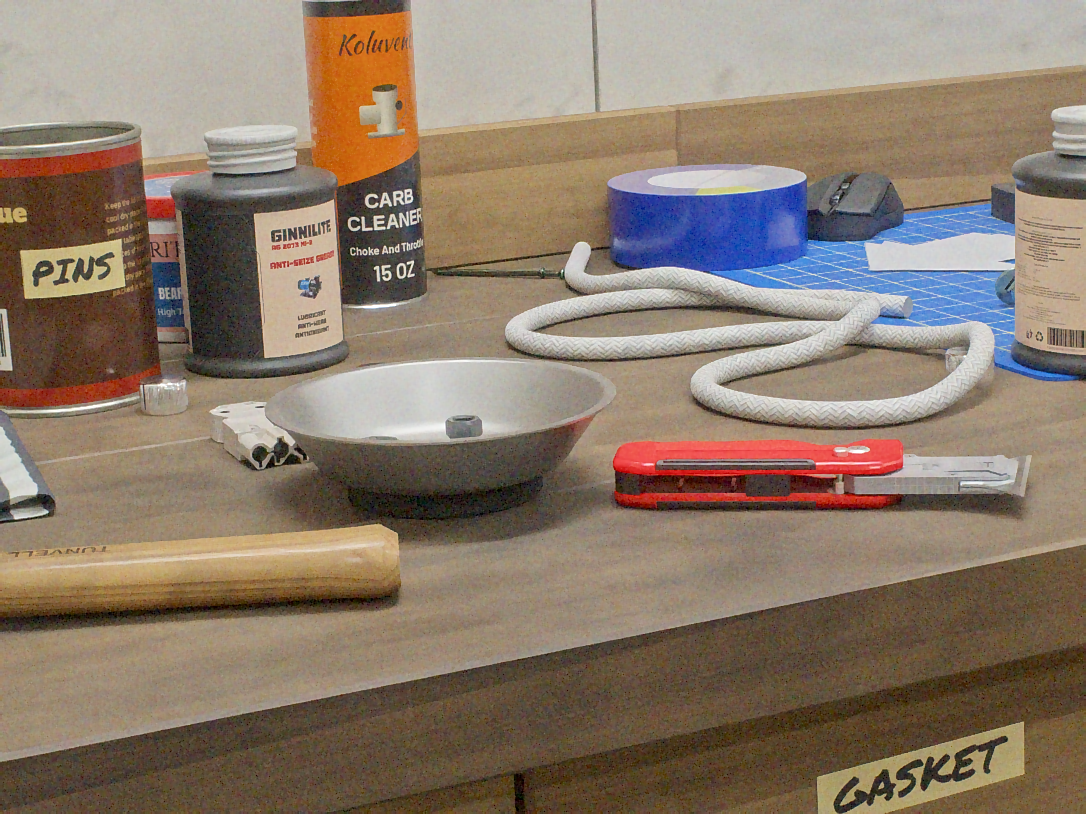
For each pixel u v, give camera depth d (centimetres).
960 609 86.8
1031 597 88.1
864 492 93.4
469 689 78.7
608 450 104.4
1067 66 168.5
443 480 92.9
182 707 75.6
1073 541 88.6
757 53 157.9
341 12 132.7
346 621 83.2
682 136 154.6
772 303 130.5
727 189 143.9
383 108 134.4
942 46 164.0
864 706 92.4
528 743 80.1
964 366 109.0
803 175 148.2
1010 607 87.8
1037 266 113.5
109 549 84.7
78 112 139.2
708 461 94.2
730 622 82.6
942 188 164.2
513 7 149.7
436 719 78.4
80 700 76.6
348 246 136.2
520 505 96.5
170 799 74.9
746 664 83.2
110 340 115.4
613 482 99.7
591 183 152.5
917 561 87.0
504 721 79.5
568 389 101.5
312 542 84.6
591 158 152.2
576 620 82.2
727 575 86.4
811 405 106.3
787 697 84.3
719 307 133.9
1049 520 91.2
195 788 75.2
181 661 79.9
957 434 104.4
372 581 84.2
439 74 148.5
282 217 119.9
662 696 82.0
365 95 133.9
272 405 97.9
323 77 134.3
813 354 118.4
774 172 149.9
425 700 78.1
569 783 87.3
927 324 126.0
